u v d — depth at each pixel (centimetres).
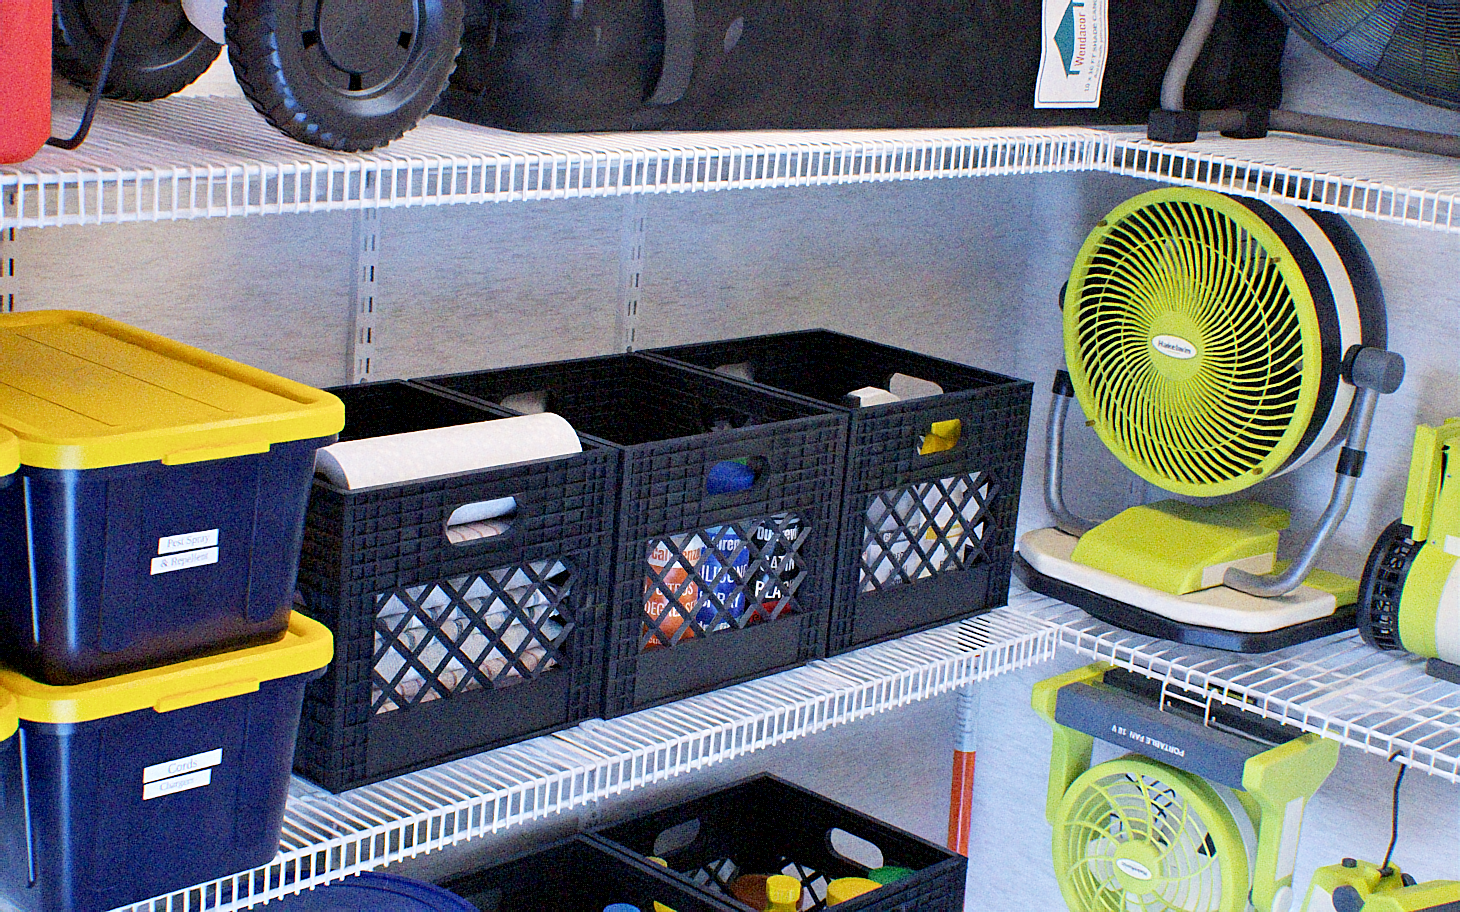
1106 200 315.1
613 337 269.0
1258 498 304.8
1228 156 256.1
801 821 296.4
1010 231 320.9
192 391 187.7
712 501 235.2
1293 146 272.6
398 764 212.5
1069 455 324.4
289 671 185.6
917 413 256.7
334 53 183.5
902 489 258.6
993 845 342.3
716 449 233.8
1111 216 278.5
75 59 200.9
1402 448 289.9
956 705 338.1
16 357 193.8
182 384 189.7
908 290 307.3
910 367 283.4
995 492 271.8
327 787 206.9
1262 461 269.7
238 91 223.8
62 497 169.7
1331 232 269.4
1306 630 272.7
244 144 187.6
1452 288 282.8
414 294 245.7
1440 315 284.3
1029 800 336.7
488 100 208.2
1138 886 268.1
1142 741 263.9
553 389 259.3
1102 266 280.4
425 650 215.4
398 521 205.7
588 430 264.8
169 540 177.1
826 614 252.6
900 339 308.5
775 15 225.6
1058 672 330.3
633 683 232.7
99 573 173.4
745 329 285.4
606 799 286.7
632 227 265.2
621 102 214.7
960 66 246.0
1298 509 300.9
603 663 229.6
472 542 212.8
